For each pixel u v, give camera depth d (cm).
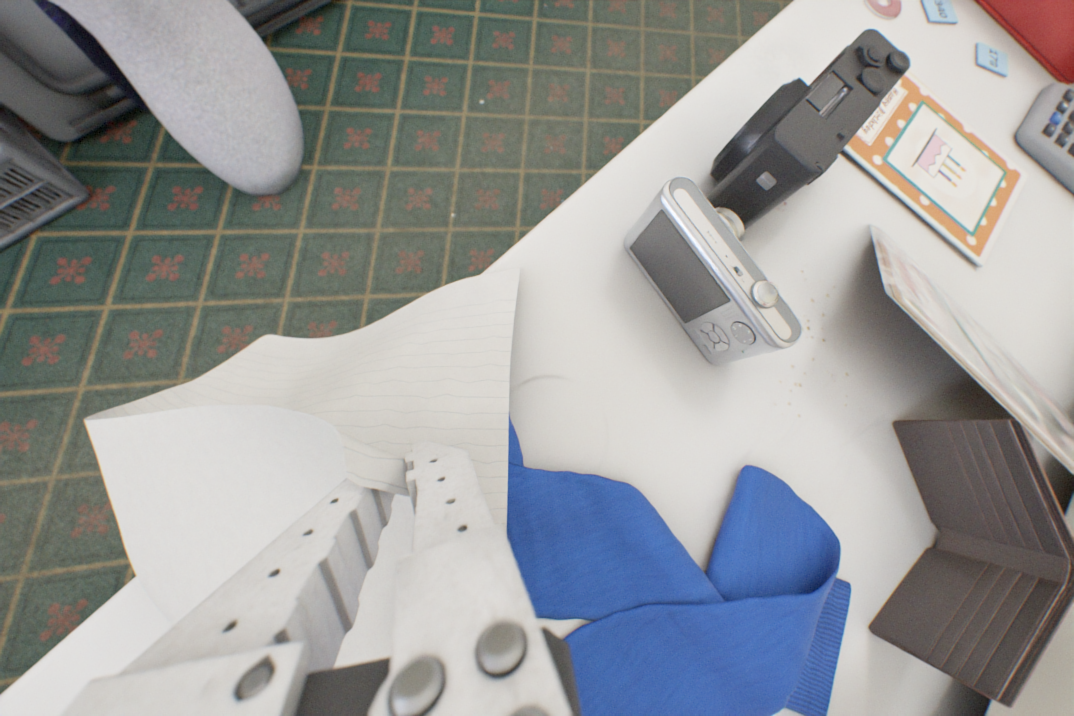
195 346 84.0
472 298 20.0
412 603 5.2
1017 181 28.9
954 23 31.9
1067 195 30.2
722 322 19.0
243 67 72.7
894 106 28.3
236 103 72.2
